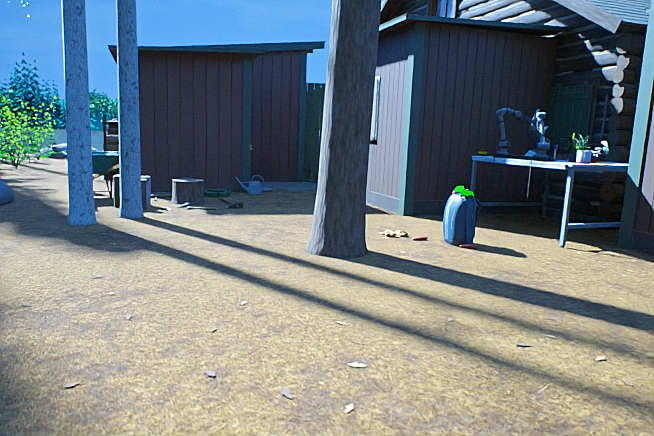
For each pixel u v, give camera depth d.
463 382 2.035
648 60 4.530
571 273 3.806
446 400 1.890
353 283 3.337
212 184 7.899
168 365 2.085
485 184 6.591
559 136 6.506
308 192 8.376
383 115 6.779
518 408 1.853
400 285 3.332
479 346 2.396
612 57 5.855
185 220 5.402
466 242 4.585
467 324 2.675
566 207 4.666
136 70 5.232
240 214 5.925
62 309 2.670
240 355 2.203
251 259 3.862
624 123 5.589
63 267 3.454
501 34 6.293
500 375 2.108
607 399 1.943
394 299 3.041
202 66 7.559
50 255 3.756
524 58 6.456
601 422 1.780
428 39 5.994
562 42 6.583
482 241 4.881
